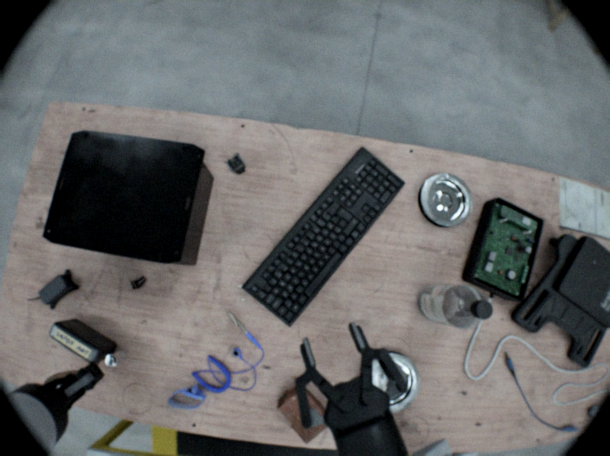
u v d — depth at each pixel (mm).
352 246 692
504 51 1810
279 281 666
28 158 1500
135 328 644
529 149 1700
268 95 1642
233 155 720
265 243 693
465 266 705
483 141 1684
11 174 1479
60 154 695
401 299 692
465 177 752
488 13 1859
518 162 1680
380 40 1750
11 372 601
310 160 732
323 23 1744
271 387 644
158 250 504
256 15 1726
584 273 641
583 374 689
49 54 1611
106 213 508
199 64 1649
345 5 1779
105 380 621
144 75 1619
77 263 657
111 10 1682
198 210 627
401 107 1682
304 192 718
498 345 686
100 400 613
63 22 1654
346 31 1745
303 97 1653
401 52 1745
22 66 1589
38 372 610
